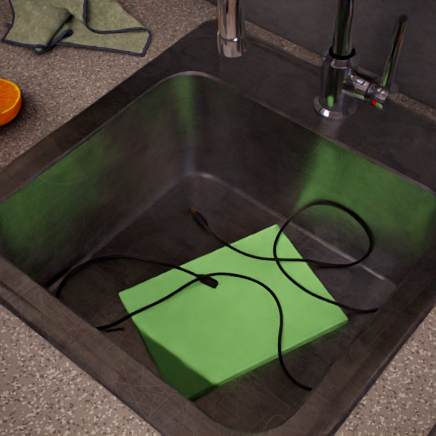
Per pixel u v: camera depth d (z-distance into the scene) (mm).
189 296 947
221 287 954
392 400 680
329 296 941
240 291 949
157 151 1021
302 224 1020
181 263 992
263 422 850
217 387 879
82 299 961
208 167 1082
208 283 948
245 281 959
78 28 1026
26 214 880
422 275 762
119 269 989
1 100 902
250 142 991
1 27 1044
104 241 1017
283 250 988
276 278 961
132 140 969
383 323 728
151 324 923
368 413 673
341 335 917
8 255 876
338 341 912
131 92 950
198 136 1045
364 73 858
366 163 873
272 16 1008
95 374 701
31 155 882
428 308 736
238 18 640
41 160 878
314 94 938
